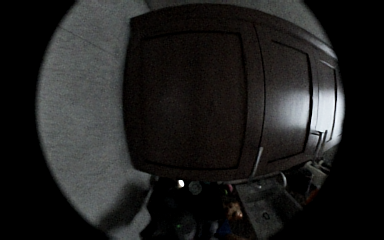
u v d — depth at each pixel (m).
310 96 0.159
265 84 0.178
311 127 0.156
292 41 0.150
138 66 0.213
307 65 0.153
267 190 0.383
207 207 0.257
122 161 0.203
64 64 0.062
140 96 0.224
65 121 0.071
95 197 0.083
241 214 0.259
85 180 0.080
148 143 0.230
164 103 0.217
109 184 0.133
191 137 0.214
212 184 0.398
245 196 0.404
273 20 0.142
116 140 0.196
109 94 0.179
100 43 0.124
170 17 0.189
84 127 0.108
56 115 0.056
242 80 0.192
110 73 0.175
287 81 0.173
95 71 0.130
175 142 0.220
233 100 0.198
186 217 0.120
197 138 0.213
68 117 0.077
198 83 0.205
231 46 0.189
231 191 0.445
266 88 0.178
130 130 0.226
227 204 0.334
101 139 0.147
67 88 0.074
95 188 0.093
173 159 0.224
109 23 0.127
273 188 0.376
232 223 0.230
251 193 0.401
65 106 0.072
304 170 0.275
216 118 0.205
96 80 0.136
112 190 0.134
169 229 0.093
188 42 0.201
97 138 0.136
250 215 0.245
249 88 0.184
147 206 0.258
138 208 0.200
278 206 0.265
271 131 0.181
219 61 0.196
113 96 0.193
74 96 0.089
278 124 0.185
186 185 0.399
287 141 0.182
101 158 0.136
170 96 0.214
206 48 0.197
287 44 0.155
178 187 0.370
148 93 0.220
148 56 0.215
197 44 0.199
